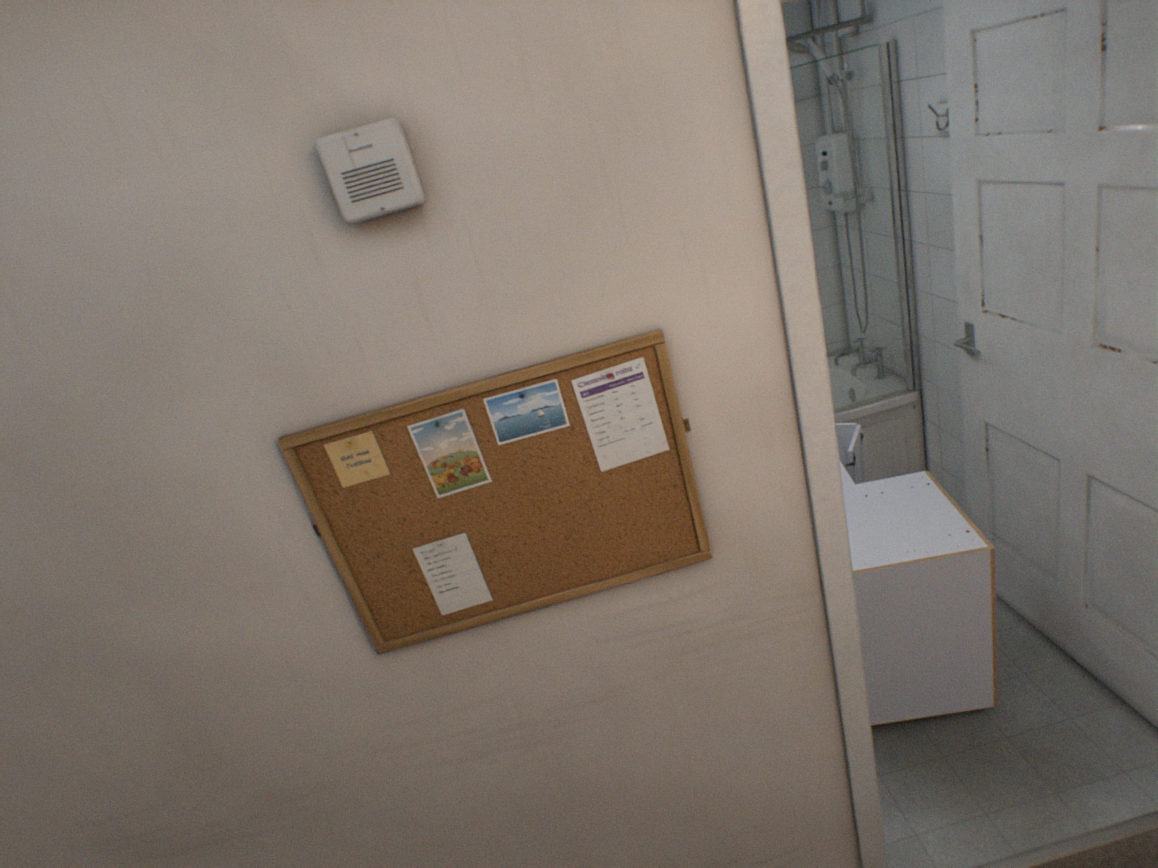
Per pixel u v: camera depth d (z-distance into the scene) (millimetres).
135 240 942
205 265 965
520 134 949
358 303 1008
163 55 867
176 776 1289
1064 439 2020
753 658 1343
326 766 1321
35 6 832
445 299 1021
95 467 1053
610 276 1036
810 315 1081
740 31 927
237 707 1247
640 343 1064
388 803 1373
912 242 2825
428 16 885
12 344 973
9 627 1136
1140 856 1717
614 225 1009
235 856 1380
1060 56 1656
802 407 1138
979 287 2189
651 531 1196
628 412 1108
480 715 1317
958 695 2089
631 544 1201
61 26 843
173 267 961
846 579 1280
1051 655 2317
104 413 1024
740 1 907
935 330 2845
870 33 2687
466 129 939
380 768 1338
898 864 1850
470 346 1051
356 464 1087
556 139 957
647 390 1098
